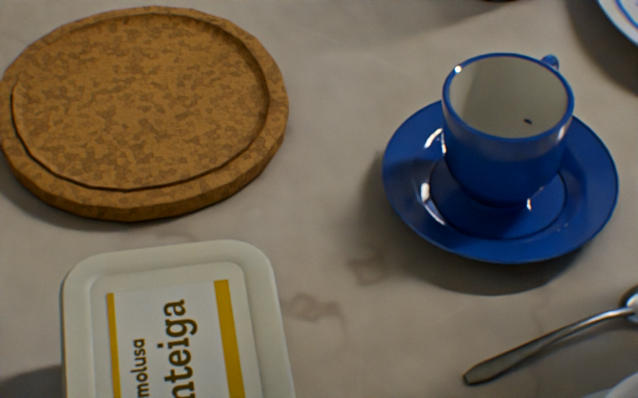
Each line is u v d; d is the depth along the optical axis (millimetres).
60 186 727
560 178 744
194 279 634
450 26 837
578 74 809
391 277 703
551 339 667
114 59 799
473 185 705
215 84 785
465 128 686
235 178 733
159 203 721
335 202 738
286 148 766
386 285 700
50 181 730
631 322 685
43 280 701
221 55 802
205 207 735
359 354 671
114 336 611
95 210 722
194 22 819
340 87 800
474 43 827
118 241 719
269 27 836
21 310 688
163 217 728
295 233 723
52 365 665
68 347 605
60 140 754
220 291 629
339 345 674
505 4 852
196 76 789
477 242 703
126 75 790
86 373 596
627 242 721
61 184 728
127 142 753
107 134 757
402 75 807
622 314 680
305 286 699
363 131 775
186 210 728
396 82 803
